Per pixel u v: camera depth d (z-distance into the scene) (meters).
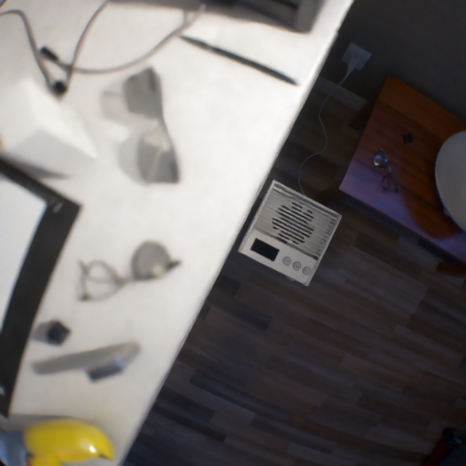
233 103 0.401
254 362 1.281
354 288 1.292
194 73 0.402
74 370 0.389
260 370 1.280
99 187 0.397
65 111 0.346
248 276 1.291
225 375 1.278
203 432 1.269
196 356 1.280
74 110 0.400
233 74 0.402
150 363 0.391
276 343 1.283
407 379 1.280
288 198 0.916
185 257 0.395
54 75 0.402
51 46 0.403
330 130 1.311
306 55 0.404
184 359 1.279
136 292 0.393
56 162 0.341
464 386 1.279
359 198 0.916
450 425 1.272
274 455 1.267
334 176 1.305
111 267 0.394
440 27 0.671
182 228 0.396
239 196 0.398
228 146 0.399
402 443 1.269
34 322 0.385
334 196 1.034
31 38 0.399
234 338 1.283
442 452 1.149
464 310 1.290
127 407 0.388
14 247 0.385
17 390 0.387
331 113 1.314
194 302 0.393
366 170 0.919
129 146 0.399
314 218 0.989
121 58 0.403
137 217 0.396
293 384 1.278
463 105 0.906
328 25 0.406
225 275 1.291
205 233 0.396
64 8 0.406
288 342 1.284
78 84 0.401
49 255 0.385
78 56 0.400
